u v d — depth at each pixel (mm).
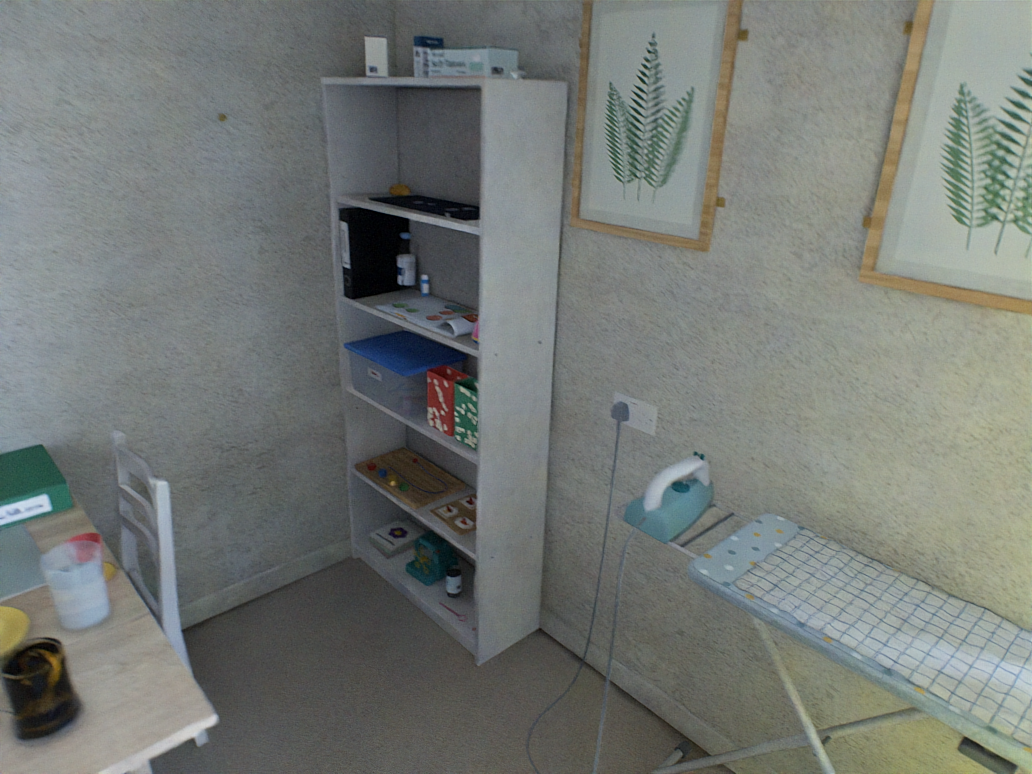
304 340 2500
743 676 1936
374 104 2373
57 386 2016
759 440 1727
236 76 2093
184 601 2486
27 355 1943
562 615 2465
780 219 1559
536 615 2523
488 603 2315
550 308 2096
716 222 1675
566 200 2004
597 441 2139
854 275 1470
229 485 2470
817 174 1478
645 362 1931
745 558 1488
